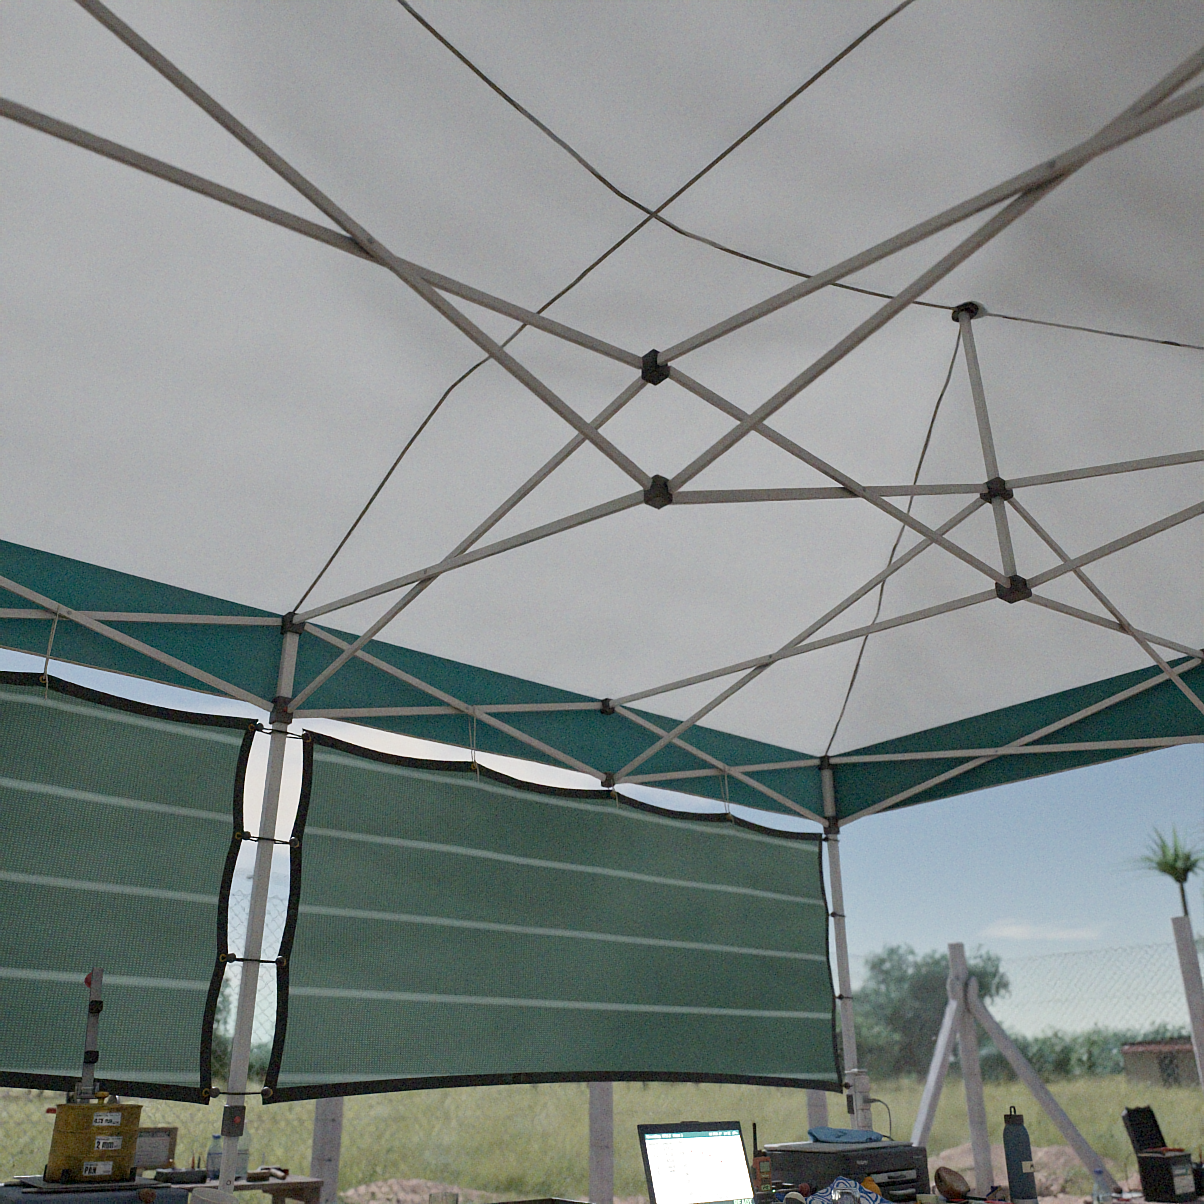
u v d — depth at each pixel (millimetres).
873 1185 2861
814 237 2163
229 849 2573
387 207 2073
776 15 1627
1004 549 2485
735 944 3519
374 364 2416
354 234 1487
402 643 3120
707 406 2774
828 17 1613
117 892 2373
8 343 2144
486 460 2693
